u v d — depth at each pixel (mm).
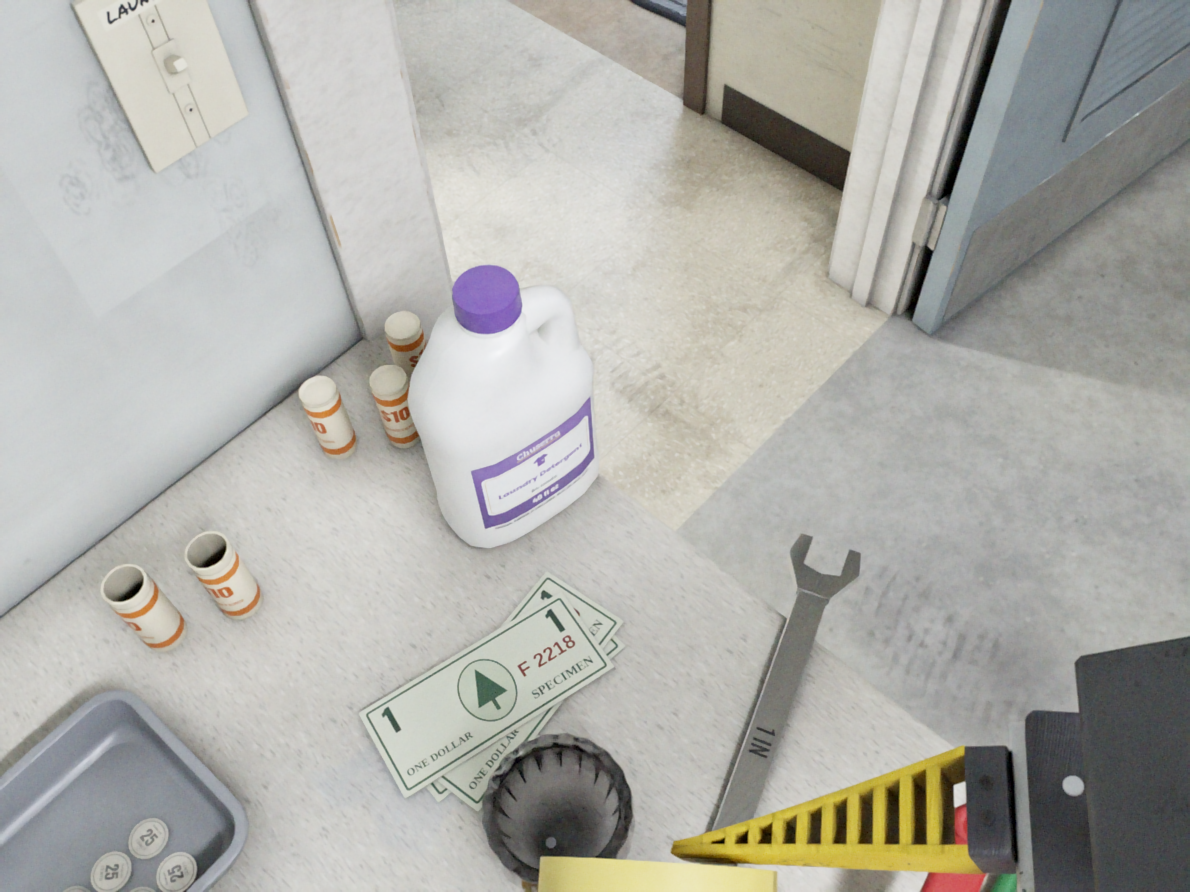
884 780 347
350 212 793
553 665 733
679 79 2436
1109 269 2085
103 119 620
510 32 2551
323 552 791
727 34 2175
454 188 2275
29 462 720
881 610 1721
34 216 623
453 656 739
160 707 732
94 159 630
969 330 2018
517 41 2531
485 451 683
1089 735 238
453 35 2553
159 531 806
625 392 1971
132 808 692
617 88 2427
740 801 675
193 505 817
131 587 727
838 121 2115
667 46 2500
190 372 783
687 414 1940
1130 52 1735
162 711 730
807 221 2184
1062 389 1938
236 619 764
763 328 2039
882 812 343
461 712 718
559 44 2519
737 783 681
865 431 1905
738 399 1953
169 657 751
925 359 1986
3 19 549
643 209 2220
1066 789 316
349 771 703
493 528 762
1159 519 1789
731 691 722
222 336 786
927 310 1965
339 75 713
